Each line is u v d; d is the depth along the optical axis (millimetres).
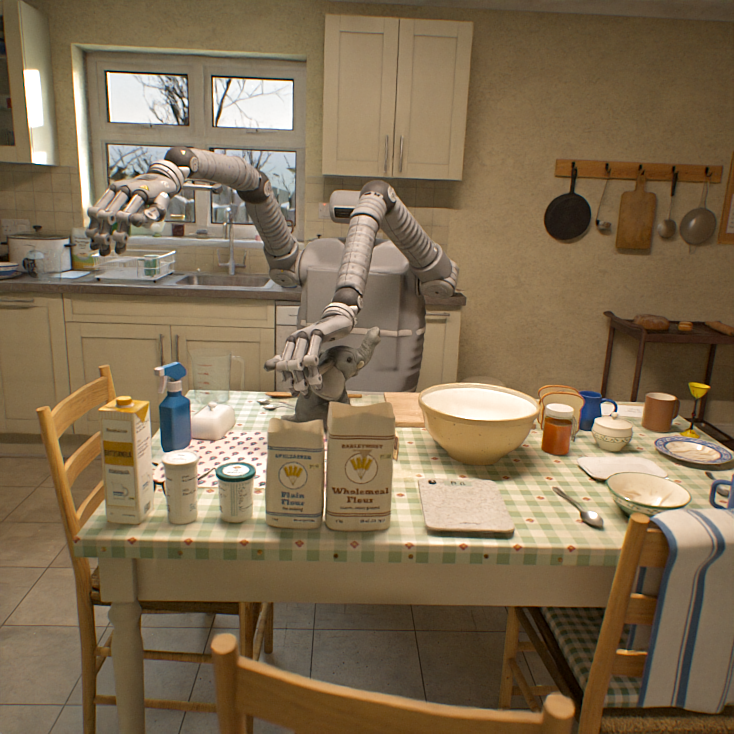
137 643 1283
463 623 2172
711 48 3421
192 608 1510
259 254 3617
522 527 1263
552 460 1593
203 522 1234
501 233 3638
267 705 705
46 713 1739
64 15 3287
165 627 2095
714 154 3562
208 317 3132
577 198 3513
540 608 1491
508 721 646
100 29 3309
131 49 3411
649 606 1080
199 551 1179
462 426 1459
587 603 1291
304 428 1236
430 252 2154
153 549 1175
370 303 2283
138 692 1307
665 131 3523
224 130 3653
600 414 1792
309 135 3472
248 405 1907
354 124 3169
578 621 1416
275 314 3152
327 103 3133
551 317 3772
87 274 3367
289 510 1210
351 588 1266
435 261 2179
